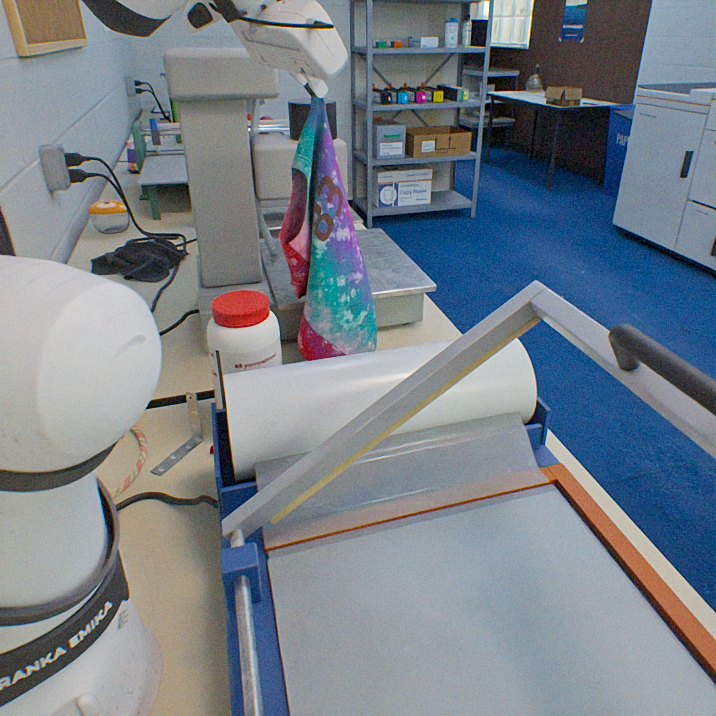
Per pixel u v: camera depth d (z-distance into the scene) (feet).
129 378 0.976
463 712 1.311
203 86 2.817
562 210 15.590
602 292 10.722
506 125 22.803
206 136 2.962
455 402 1.990
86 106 6.405
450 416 1.997
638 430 7.043
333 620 1.511
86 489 1.232
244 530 1.661
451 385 1.683
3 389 0.872
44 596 1.211
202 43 12.893
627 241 13.300
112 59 9.090
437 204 14.757
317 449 1.671
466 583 1.611
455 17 14.248
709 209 11.033
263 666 1.419
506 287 10.926
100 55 7.904
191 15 2.141
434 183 15.946
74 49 6.147
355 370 1.962
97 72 7.463
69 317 0.909
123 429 1.024
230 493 1.804
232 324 2.273
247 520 1.648
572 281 11.189
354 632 1.482
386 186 14.307
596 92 18.172
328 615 1.524
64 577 1.236
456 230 14.068
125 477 2.316
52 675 1.275
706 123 10.865
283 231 2.756
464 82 24.009
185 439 2.526
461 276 11.417
